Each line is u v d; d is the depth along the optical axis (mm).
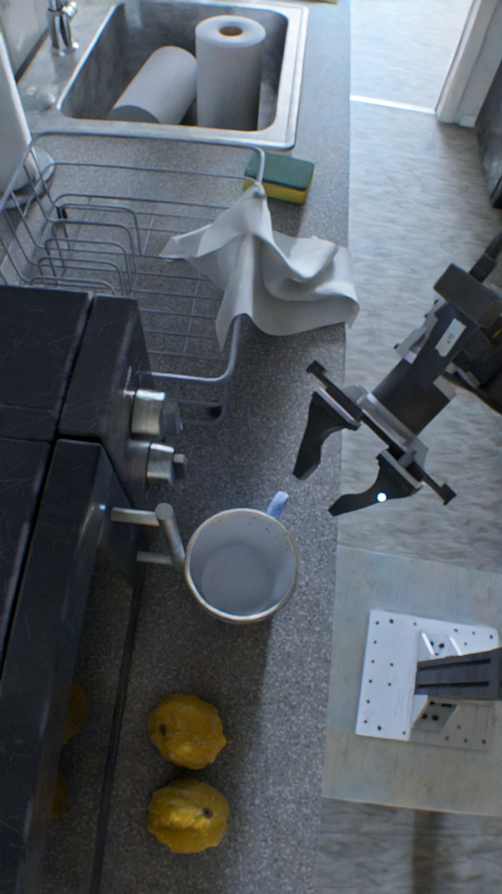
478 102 2231
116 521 393
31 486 314
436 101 2330
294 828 481
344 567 1029
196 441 628
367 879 1205
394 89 2418
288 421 646
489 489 1632
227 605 552
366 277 1918
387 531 1558
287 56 950
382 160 2186
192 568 501
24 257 716
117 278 711
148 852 463
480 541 1566
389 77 2460
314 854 473
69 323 359
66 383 344
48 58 909
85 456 325
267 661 541
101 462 333
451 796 881
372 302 1875
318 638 553
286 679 535
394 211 2066
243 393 656
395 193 2109
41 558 300
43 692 273
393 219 2047
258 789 493
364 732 907
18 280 700
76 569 303
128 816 475
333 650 968
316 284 714
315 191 802
